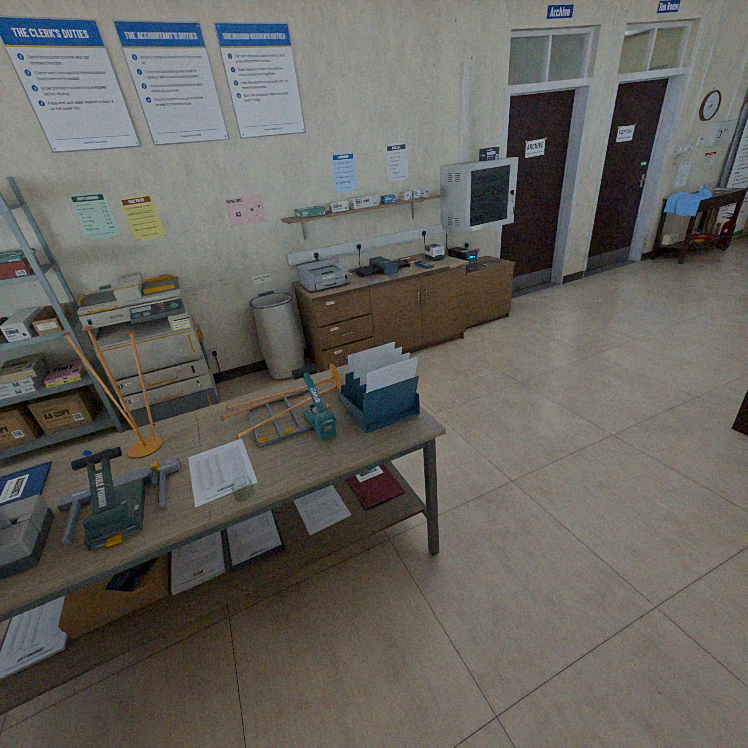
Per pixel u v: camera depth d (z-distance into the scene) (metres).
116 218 2.952
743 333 3.534
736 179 5.516
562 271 5.046
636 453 2.408
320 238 3.618
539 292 4.958
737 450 2.357
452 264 3.601
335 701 1.484
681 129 4.917
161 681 1.609
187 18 2.697
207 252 3.282
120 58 2.641
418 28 3.285
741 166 5.452
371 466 1.543
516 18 3.581
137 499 1.371
